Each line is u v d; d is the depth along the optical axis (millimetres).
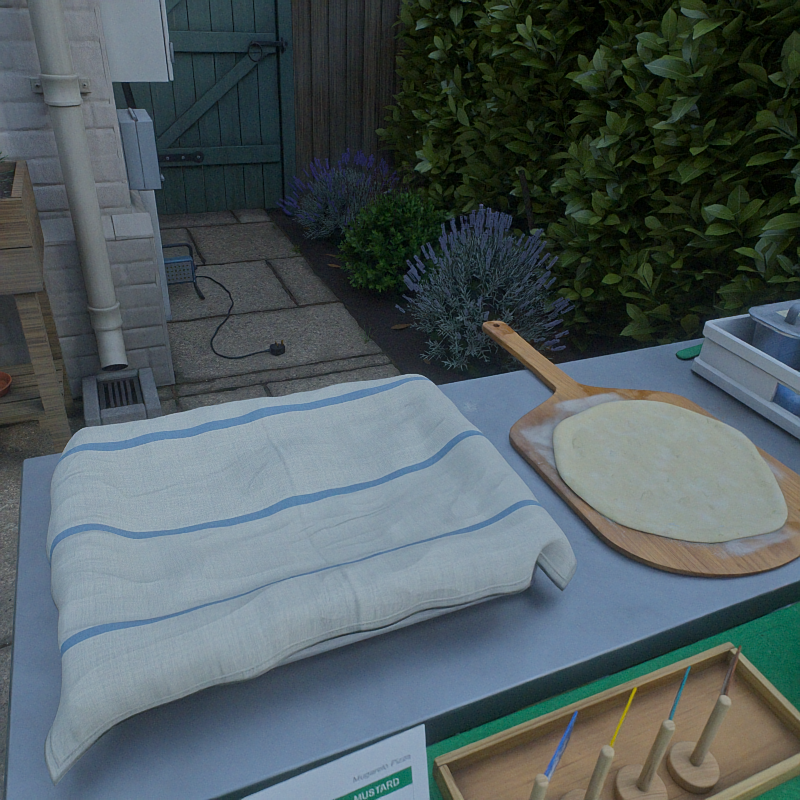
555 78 2522
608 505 761
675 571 700
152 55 2273
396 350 2681
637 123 2162
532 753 524
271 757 518
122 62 2250
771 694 562
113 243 2075
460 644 614
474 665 596
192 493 699
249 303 2994
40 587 646
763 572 709
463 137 3012
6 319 2060
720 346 1020
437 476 729
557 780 507
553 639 624
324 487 722
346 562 605
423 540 630
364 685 574
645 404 950
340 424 792
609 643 624
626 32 2180
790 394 949
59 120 1794
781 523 754
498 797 494
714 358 1034
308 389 2405
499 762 517
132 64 2264
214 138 3715
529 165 2857
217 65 3543
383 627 576
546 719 530
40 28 1682
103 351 2120
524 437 879
